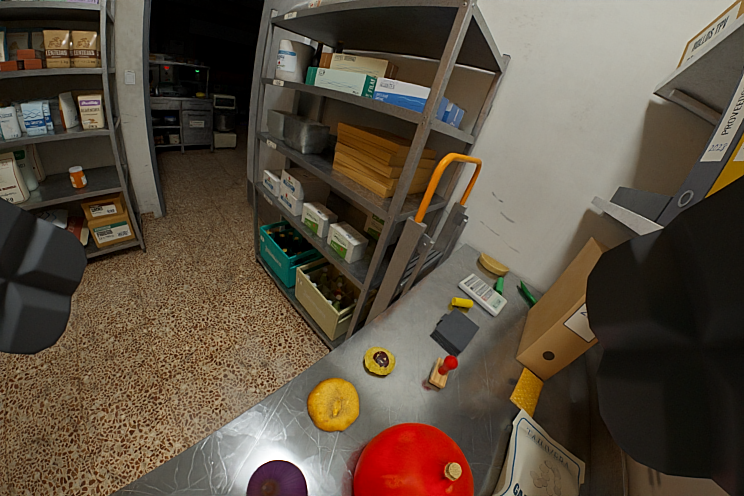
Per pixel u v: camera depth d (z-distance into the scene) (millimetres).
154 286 1116
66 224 834
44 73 409
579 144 628
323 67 744
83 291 848
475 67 745
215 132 3236
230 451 215
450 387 400
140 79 1007
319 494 208
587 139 607
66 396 470
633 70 444
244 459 214
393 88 572
